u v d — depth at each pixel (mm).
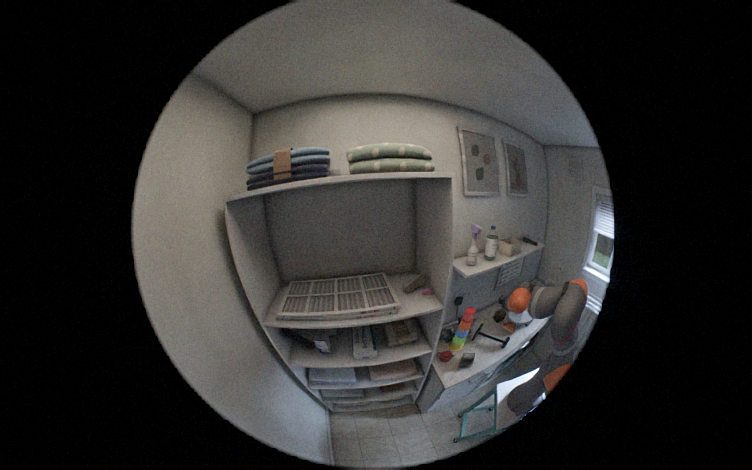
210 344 250
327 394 822
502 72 303
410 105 802
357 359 735
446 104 820
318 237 880
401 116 814
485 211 1014
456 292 1117
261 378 429
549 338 808
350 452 372
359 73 531
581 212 629
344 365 691
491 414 488
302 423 435
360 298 744
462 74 448
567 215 852
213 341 273
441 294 684
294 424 362
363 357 733
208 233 411
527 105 464
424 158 553
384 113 799
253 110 617
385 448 432
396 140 843
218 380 177
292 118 732
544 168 1053
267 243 801
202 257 360
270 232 835
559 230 993
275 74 383
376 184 863
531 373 383
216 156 427
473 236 897
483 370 641
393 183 874
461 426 463
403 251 963
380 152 522
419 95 761
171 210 207
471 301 1181
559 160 816
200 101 201
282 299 760
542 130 672
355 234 904
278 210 818
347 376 806
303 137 771
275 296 780
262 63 273
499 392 407
